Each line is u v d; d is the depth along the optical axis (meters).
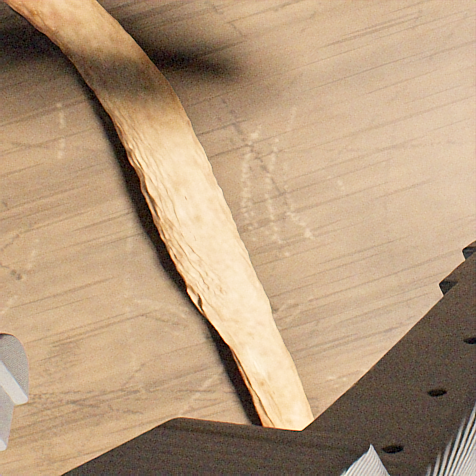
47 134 0.169
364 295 0.184
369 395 0.096
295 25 0.171
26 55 0.166
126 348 0.180
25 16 0.157
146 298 0.178
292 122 0.174
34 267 0.174
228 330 0.171
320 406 0.188
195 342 0.182
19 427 0.181
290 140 0.175
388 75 0.175
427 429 0.088
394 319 0.186
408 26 0.173
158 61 0.169
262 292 0.172
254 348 0.173
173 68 0.170
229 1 0.168
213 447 0.074
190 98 0.171
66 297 0.176
